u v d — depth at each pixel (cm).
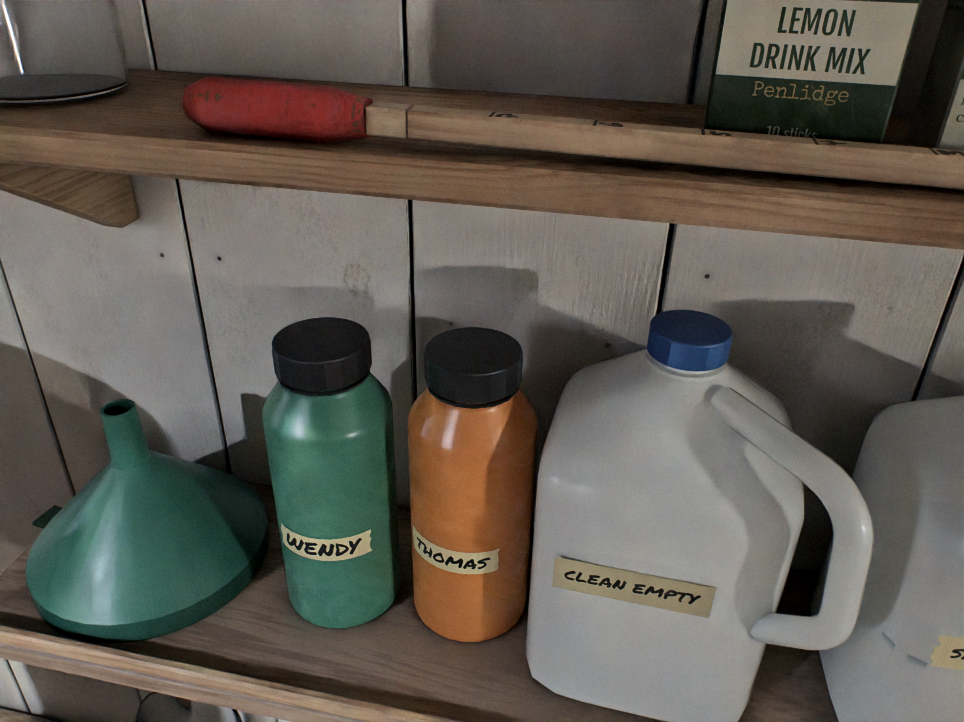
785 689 51.4
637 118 42.0
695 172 33.2
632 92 46.3
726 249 49.8
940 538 39.5
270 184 36.0
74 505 56.6
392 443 50.9
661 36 44.4
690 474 41.0
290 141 36.3
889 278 48.5
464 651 53.5
